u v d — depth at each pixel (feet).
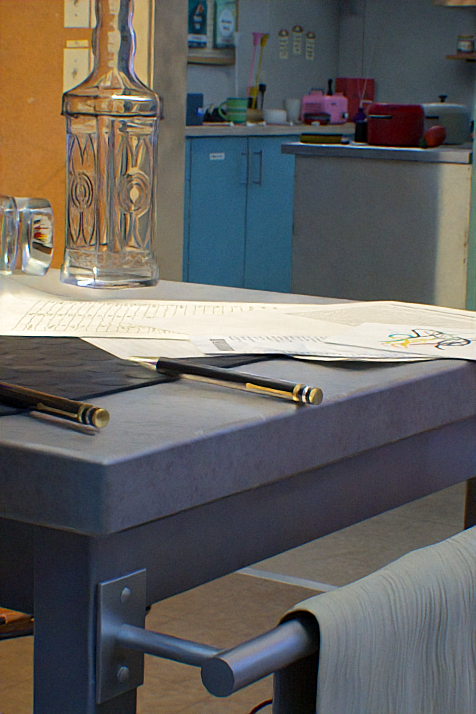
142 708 9.588
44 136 12.687
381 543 13.223
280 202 23.390
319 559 12.727
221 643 10.747
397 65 27.622
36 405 2.738
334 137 16.426
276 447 2.850
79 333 3.599
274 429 2.838
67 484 2.507
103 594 2.638
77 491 2.498
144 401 2.912
